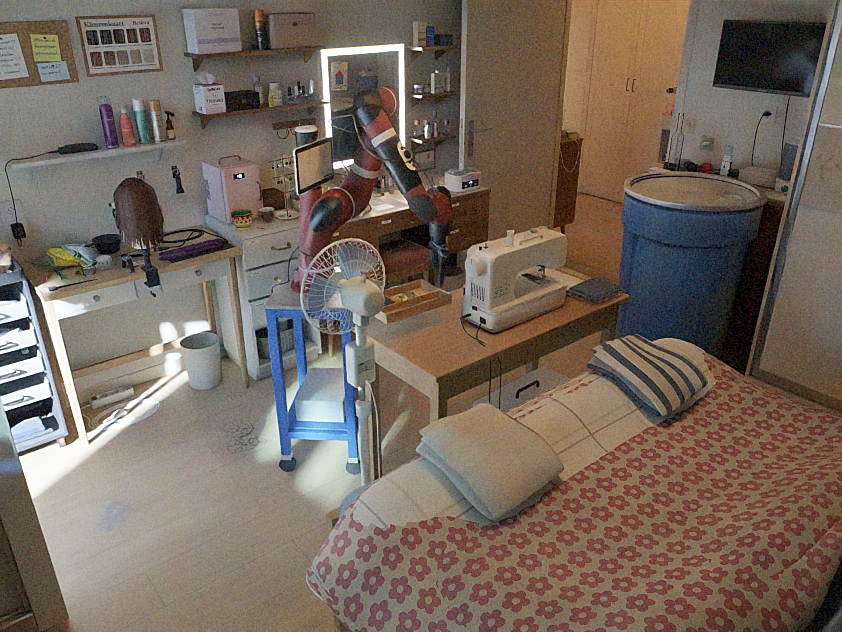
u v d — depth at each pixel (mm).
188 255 3078
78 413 3019
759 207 3031
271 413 3325
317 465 2966
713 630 1434
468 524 1785
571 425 2105
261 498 2778
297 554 2506
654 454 2067
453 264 4740
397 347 2348
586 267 4990
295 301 2611
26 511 2037
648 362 2286
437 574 1664
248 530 2617
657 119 5882
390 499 1806
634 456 2058
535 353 2518
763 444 2119
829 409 3191
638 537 1761
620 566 1664
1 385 3025
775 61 3415
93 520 2669
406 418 3282
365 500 1832
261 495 2794
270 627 2223
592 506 1866
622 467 2013
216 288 3650
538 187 4784
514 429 1984
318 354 3848
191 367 3455
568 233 5669
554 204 5066
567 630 1478
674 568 1629
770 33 3397
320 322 4176
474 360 2266
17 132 2864
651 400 2194
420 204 2412
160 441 3126
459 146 4181
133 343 3491
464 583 1626
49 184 3005
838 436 2100
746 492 1890
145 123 3071
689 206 2938
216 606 2299
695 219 2955
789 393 3316
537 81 4421
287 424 2824
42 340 2840
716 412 2279
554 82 4539
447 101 4226
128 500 2771
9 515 2009
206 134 3363
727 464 2030
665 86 5742
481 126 4203
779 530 1639
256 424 3243
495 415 2031
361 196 2650
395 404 3391
